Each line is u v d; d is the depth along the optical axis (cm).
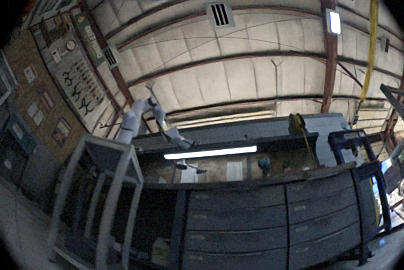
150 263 91.5
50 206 157.1
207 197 107.5
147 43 391.4
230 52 401.8
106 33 338.3
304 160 172.1
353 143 118.9
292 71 409.8
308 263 55.2
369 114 380.2
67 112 253.3
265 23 316.1
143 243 159.7
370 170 87.8
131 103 537.8
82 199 137.6
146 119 632.0
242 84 472.2
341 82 370.4
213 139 239.9
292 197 89.1
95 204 90.4
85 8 207.4
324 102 441.5
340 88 390.3
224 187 106.3
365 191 107.2
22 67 79.4
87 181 147.9
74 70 253.6
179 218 100.5
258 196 97.8
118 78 459.0
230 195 104.1
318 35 285.1
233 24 263.3
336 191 77.4
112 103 445.8
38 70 132.9
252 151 198.7
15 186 75.6
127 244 79.6
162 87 504.2
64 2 91.9
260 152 199.0
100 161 99.1
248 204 96.3
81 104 297.2
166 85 500.1
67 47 203.3
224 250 80.4
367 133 460.3
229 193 105.2
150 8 296.4
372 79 281.2
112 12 274.9
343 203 69.0
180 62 441.8
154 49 406.7
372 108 350.1
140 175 104.8
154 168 230.3
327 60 327.6
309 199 86.1
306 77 408.5
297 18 271.6
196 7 307.3
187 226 96.9
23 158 114.5
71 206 189.2
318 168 94.0
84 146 74.6
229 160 205.5
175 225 97.6
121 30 335.0
